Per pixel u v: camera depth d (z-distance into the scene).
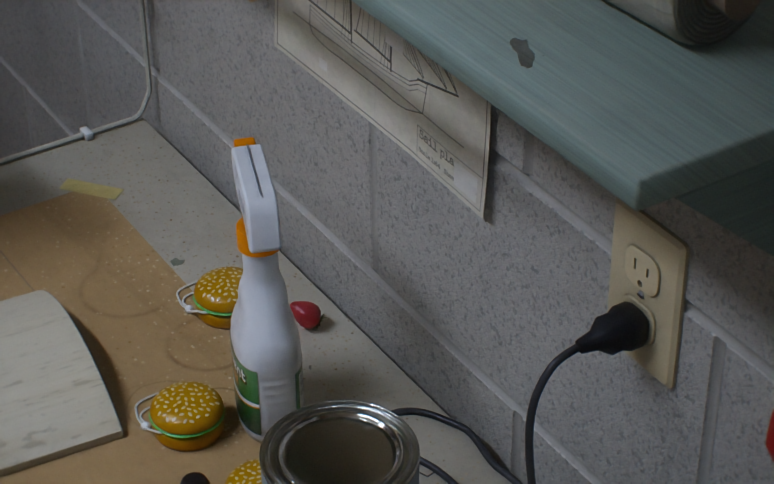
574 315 1.249
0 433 1.386
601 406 1.257
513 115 0.845
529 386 1.337
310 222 1.584
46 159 1.754
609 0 0.889
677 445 1.188
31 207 1.684
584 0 0.910
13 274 1.597
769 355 1.069
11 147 2.327
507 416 1.382
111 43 1.876
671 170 0.782
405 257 1.446
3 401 1.401
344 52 1.409
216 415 1.397
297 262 1.637
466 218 1.338
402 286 1.467
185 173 1.729
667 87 0.838
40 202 1.691
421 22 0.894
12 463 1.378
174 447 1.397
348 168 1.483
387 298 1.499
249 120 1.628
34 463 1.387
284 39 1.485
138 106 1.866
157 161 1.747
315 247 1.592
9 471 1.379
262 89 1.581
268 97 1.576
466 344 1.403
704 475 1.177
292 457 1.212
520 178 1.258
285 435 1.226
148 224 1.659
